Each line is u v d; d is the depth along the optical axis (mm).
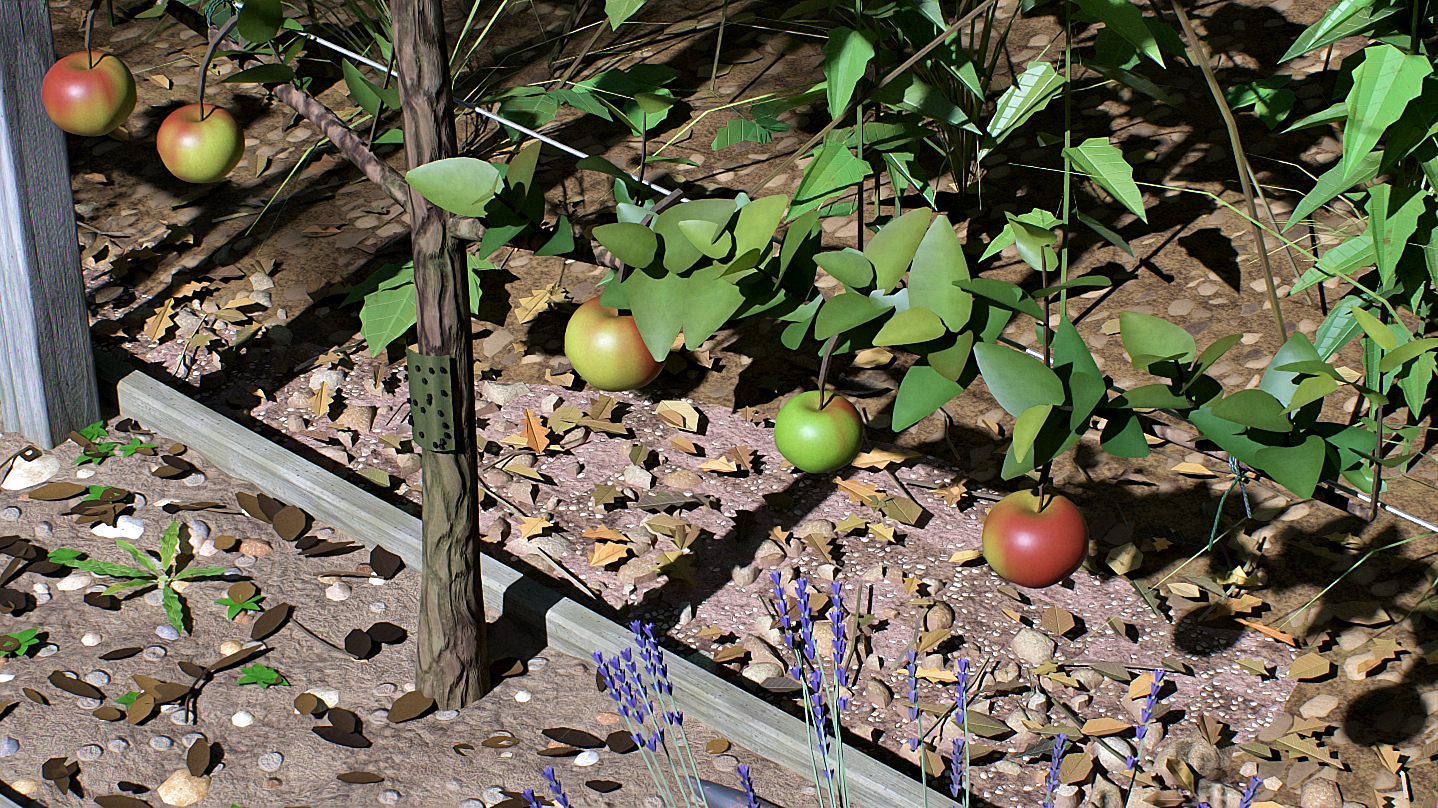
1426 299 3027
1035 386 2165
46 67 2888
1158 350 2156
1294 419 2099
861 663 2936
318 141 3291
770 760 2697
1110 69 3158
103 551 2934
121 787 2679
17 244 2938
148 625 2856
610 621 2796
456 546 2684
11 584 2896
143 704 2757
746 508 3111
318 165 3570
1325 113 2929
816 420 2290
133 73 3386
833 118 3059
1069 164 3210
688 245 2331
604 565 3016
